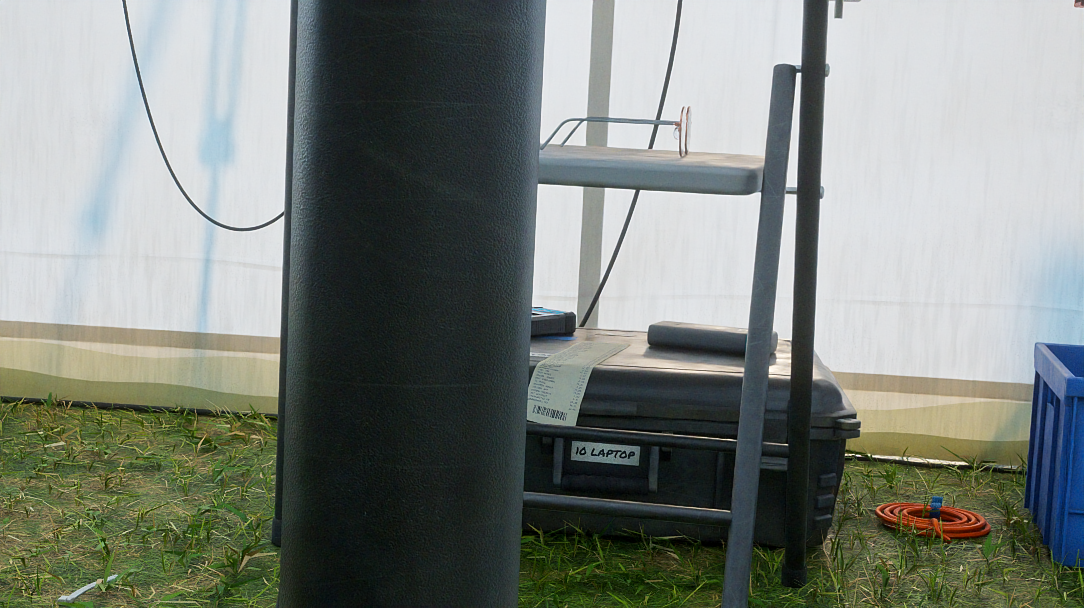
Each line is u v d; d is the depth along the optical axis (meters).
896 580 1.955
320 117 0.193
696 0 2.601
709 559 2.004
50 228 2.729
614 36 2.617
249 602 1.757
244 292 2.712
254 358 2.721
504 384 0.198
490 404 0.197
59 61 2.698
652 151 1.887
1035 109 2.573
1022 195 2.588
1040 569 2.033
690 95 2.617
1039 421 2.269
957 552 2.092
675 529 2.045
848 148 2.605
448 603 0.197
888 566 1.923
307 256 0.196
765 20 2.594
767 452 1.820
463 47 0.189
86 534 1.983
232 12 2.666
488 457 0.198
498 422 0.198
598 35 2.618
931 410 2.634
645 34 2.613
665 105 2.622
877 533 2.165
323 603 0.198
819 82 1.580
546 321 2.266
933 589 1.906
